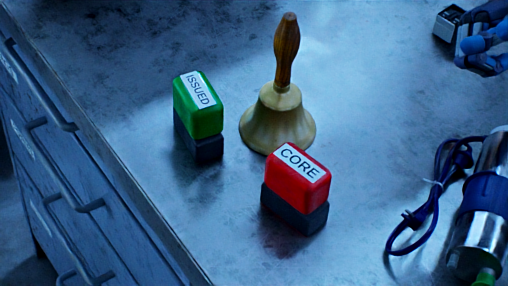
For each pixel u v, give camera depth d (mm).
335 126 975
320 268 855
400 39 1071
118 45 1044
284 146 853
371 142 962
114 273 1380
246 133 952
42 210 1456
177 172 924
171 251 903
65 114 1231
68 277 1647
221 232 877
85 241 1467
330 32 1074
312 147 954
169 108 982
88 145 1194
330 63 1039
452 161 949
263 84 1012
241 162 937
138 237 1170
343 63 1040
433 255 870
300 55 1046
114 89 998
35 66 1069
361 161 944
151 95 994
